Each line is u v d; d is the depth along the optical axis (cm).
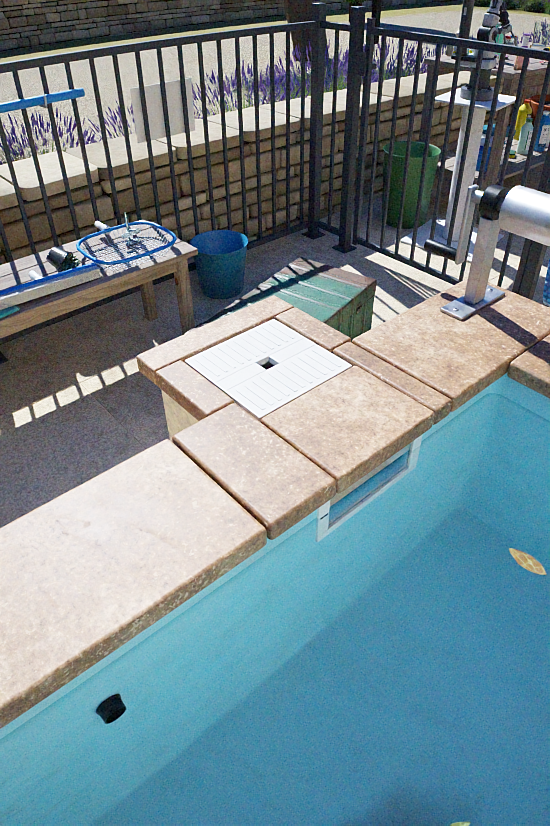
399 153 349.2
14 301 191.6
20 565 81.4
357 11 253.4
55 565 81.4
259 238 318.1
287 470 95.3
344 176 303.2
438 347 121.9
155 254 223.7
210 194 282.3
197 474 94.8
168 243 219.0
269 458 97.4
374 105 346.9
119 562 81.8
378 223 357.5
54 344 258.7
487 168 334.8
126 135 239.8
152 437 211.2
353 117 282.8
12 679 68.7
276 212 338.5
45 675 69.2
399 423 103.8
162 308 281.3
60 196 250.6
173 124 253.7
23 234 247.3
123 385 235.0
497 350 120.9
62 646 72.1
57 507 89.6
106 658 80.5
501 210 115.5
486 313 132.3
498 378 119.1
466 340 123.9
